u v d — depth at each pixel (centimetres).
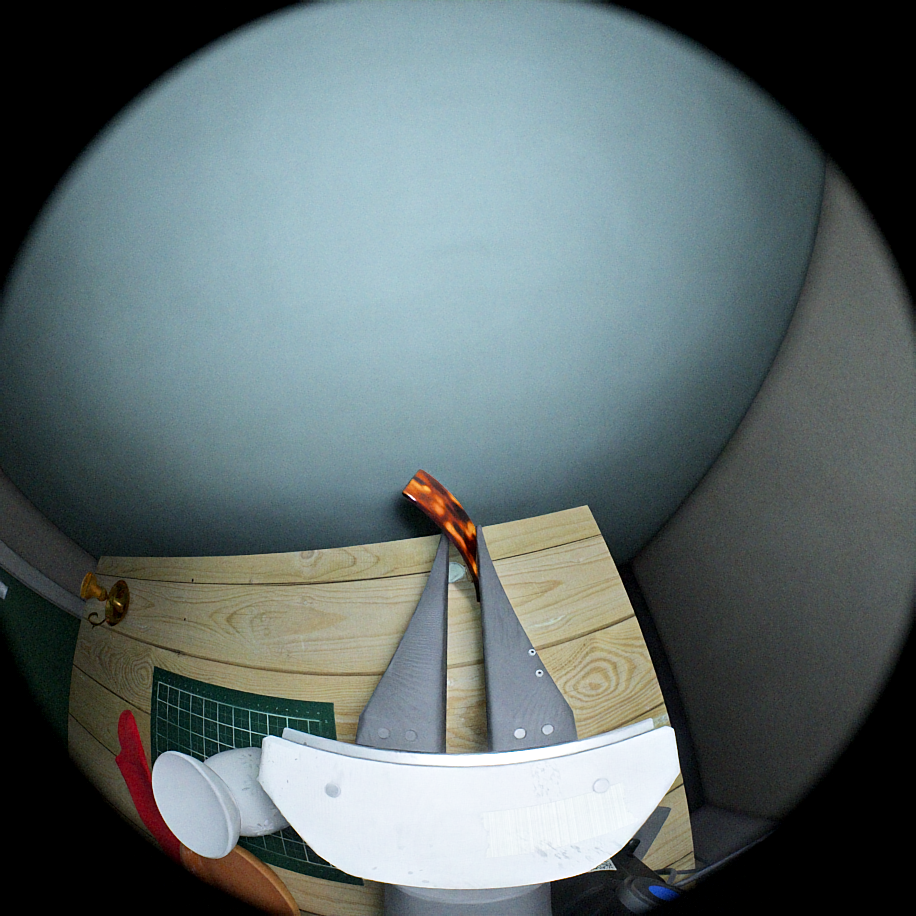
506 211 17.8
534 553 30.6
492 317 25.3
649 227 18.4
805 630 23.4
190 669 19.7
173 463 29.2
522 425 36.4
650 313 26.1
